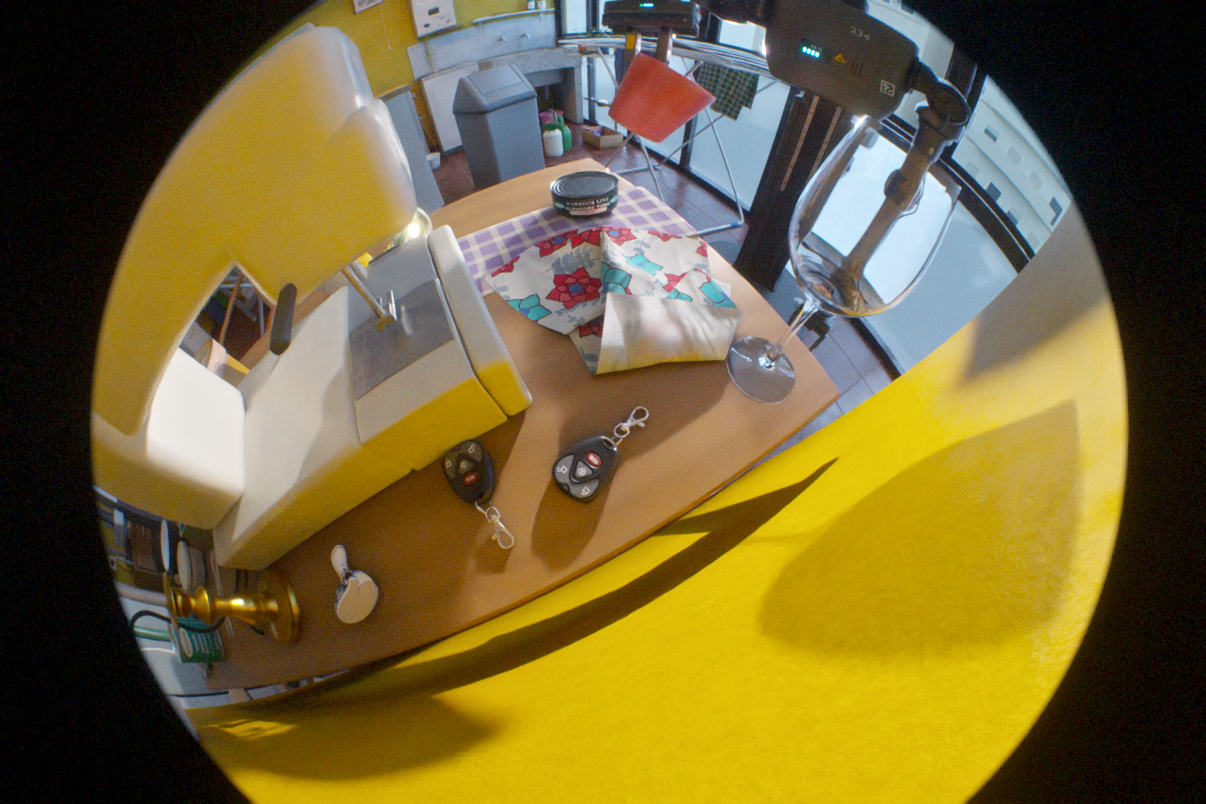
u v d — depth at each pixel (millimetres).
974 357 128
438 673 269
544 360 269
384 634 186
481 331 189
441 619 195
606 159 1733
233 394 153
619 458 240
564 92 1833
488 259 314
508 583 208
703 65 704
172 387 69
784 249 799
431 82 1143
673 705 74
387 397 174
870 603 61
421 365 182
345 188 74
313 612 183
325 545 207
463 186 1651
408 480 232
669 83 188
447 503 227
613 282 269
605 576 539
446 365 181
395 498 226
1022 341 63
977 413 82
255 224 52
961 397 111
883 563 72
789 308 928
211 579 162
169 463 61
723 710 59
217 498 114
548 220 338
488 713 118
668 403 256
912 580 53
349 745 78
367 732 103
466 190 1623
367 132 60
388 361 182
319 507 181
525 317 285
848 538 108
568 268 304
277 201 53
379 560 208
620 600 279
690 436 246
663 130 254
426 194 1267
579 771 54
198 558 154
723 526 348
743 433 248
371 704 179
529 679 158
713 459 240
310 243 81
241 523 137
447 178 1728
